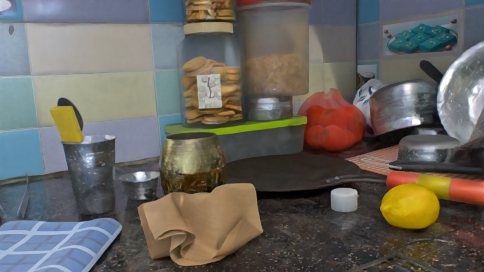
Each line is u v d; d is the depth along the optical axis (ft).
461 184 1.733
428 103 2.913
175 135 1.952
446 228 1.595
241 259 1.419
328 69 3.829
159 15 3.009
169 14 3.044
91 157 1.887
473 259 1.337
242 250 1.490
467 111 2.681
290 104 3.110
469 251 1.394
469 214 1.727
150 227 1.389
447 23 3.143
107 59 2.869
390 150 3.036
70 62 2.757
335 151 3.110
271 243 1.537
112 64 2.889
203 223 1.468
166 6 3.027
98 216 1.932
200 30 2.756
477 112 2.659
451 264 1.312
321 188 2.200
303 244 1.515
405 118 2.911
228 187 1.507
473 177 2.248
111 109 2.921
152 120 3.075
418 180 1.846
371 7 3.754
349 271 1.316
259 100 3.015
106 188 1.958
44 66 2.684
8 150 2.639
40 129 2.721
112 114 2.928
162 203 1.456
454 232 1.554
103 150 1.914
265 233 1.634
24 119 2.663
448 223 1.643
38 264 1.337
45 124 2.730
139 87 2.999
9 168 2.654
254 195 1.588
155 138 3.102
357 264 1.342
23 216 1.960
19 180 2.672
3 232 1.604
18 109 2.640
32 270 1.291
